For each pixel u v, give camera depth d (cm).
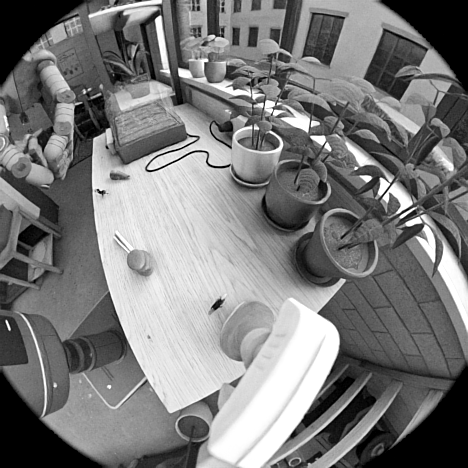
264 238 31.5
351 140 29.3
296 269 28.5
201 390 18.0
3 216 51.2
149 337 21.6
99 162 42.8
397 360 27.7
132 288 25.4
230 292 26.2
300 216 25.6
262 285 27.0
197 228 32.0
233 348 12.7
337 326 54.3
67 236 117.2
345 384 44.3
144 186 37.2
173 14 41.7
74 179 156.6
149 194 36.0
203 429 48.4
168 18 30.4
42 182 12.7
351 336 47.6
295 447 23.9
